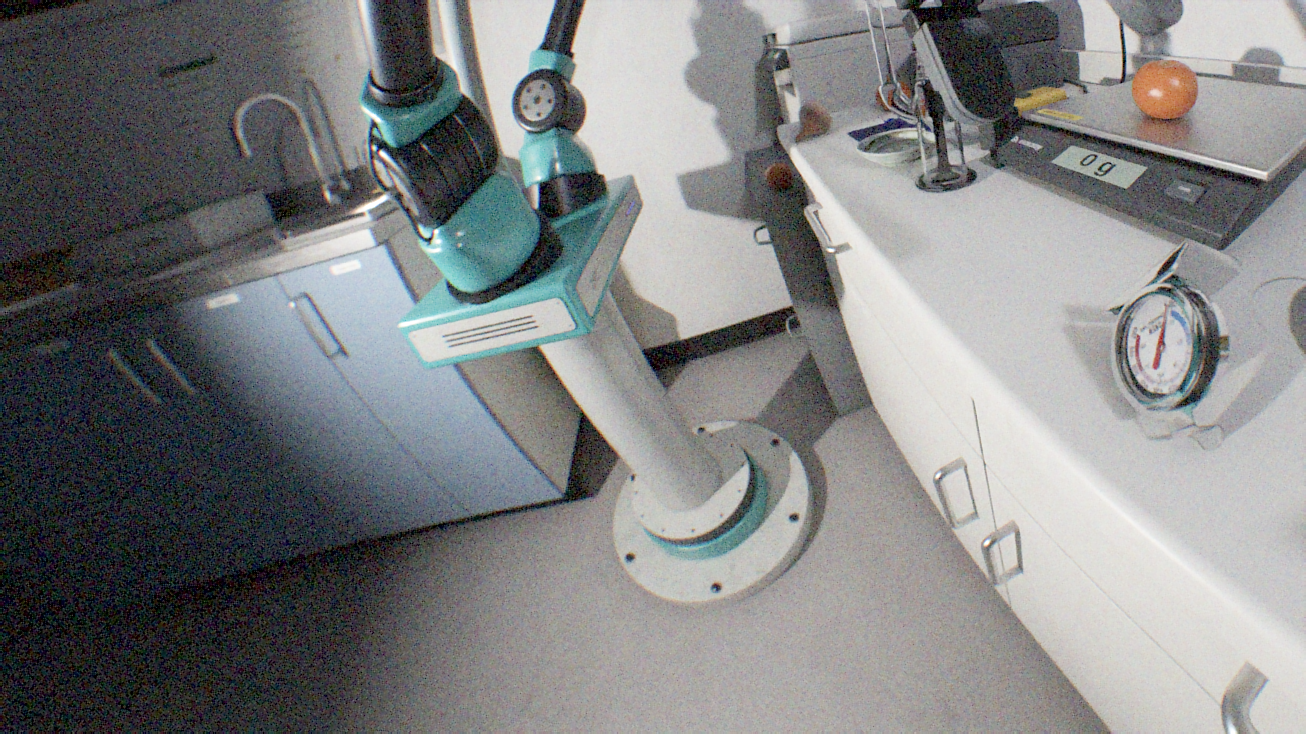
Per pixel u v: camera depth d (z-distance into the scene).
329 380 0.286
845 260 0.597
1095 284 0.239
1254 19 0.508
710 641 0.398
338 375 0.299
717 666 0.355
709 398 1.089
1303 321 0.167
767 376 1.200
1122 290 0.229
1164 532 0.094
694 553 0.540
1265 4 0.488
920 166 0.476
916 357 0.388
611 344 0.547
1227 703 0.057
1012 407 0.165
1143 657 0.144
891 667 0.394
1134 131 0.355
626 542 0.542
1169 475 0.115
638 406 0.563
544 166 0.569
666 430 0.604
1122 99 0.464
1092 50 0.799
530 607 0.347
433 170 0.253
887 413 0.778
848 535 0.682
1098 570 0.174
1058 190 0.372
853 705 0.323
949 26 0.199
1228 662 0.085
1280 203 0.279
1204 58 0.596
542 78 0.598
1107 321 0.207
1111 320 0.207
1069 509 0.189
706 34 1.160
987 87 0.199
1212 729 0.090
